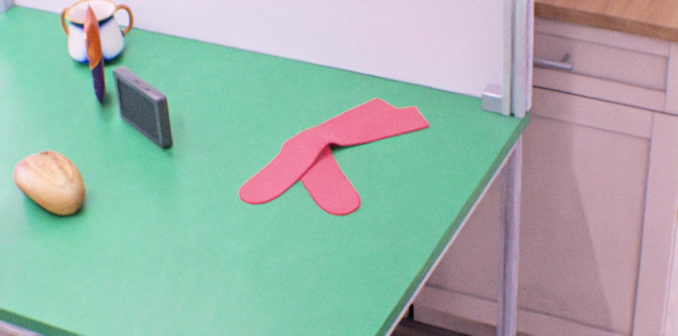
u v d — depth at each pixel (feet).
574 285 9.256
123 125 8.270
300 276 7.008
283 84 8.557
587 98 8.389
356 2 8.345
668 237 8.667
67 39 9.198
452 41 8.184
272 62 8.786
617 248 8.928
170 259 7.177
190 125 8.228
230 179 7.745
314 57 8.719
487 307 9.678
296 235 7.290
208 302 6.877
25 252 7.288
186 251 7.226
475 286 9.658
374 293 6.867
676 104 8.125
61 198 7.436
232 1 8.771
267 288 6.943
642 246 8.796
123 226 7.435
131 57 8.943
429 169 7.722
